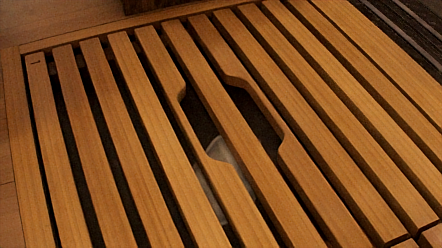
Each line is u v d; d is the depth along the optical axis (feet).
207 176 1.581
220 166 1.588
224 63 1.973
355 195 1.498
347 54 2.016
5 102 1.819
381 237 1.388
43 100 1.826
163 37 2.204
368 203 1.474
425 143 1.655
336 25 2.178
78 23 2.202
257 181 1.543
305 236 1.396
